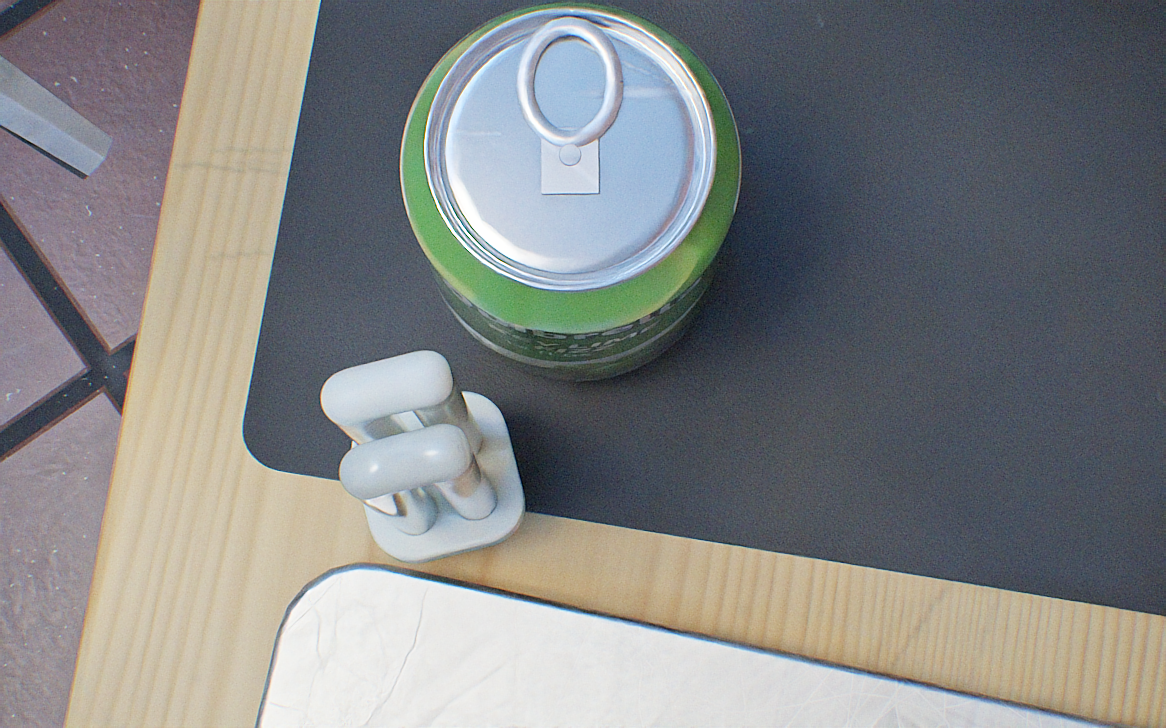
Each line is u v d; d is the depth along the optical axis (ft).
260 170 2.084
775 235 2.062
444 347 2.052
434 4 2.083
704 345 2.052
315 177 2.068
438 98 1.666
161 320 2.070
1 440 5.031
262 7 2.099
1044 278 2.057
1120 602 2.029
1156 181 2.066
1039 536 2.034
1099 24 2.080
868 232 2.062
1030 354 2.050
